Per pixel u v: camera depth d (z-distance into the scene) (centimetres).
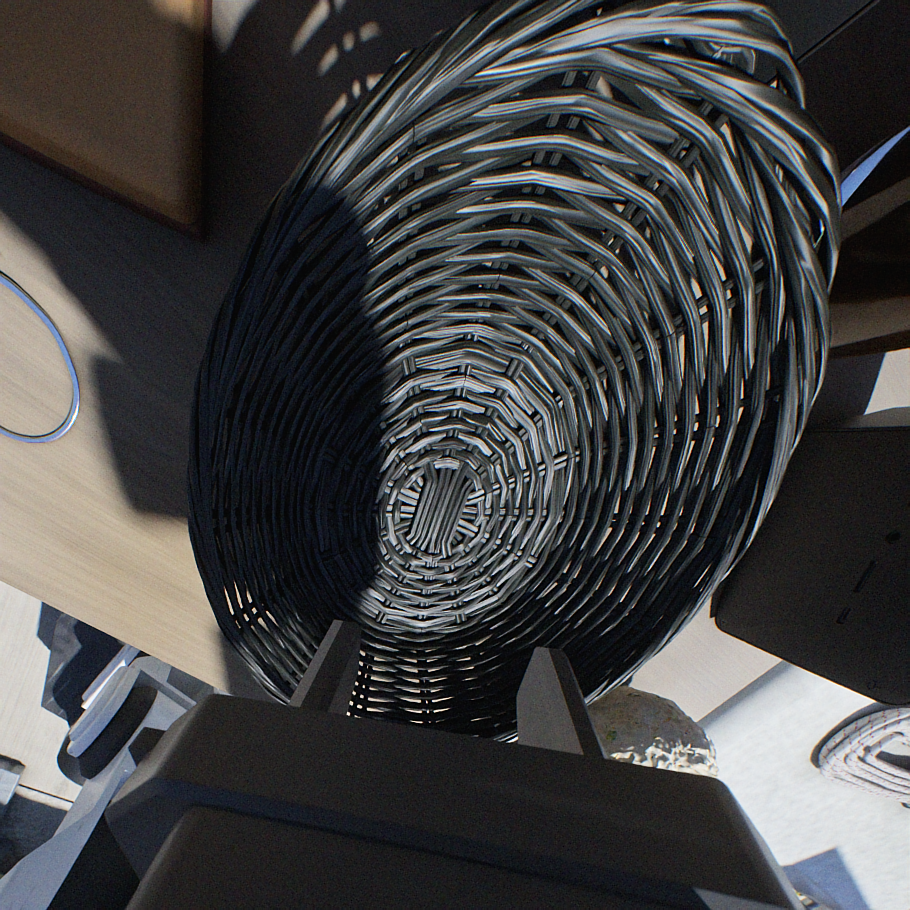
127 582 26.2
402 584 27.1
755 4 13.2
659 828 6.8
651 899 6.2
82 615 27.1
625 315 19.4
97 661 102.0
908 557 21.3
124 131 15.5
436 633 29.2
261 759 7.6
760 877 6.3
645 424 21.6
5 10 14.5
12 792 137.4
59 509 23.9
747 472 20.4
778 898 6.1
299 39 17.1
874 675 23.1
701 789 7.4
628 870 6.3
